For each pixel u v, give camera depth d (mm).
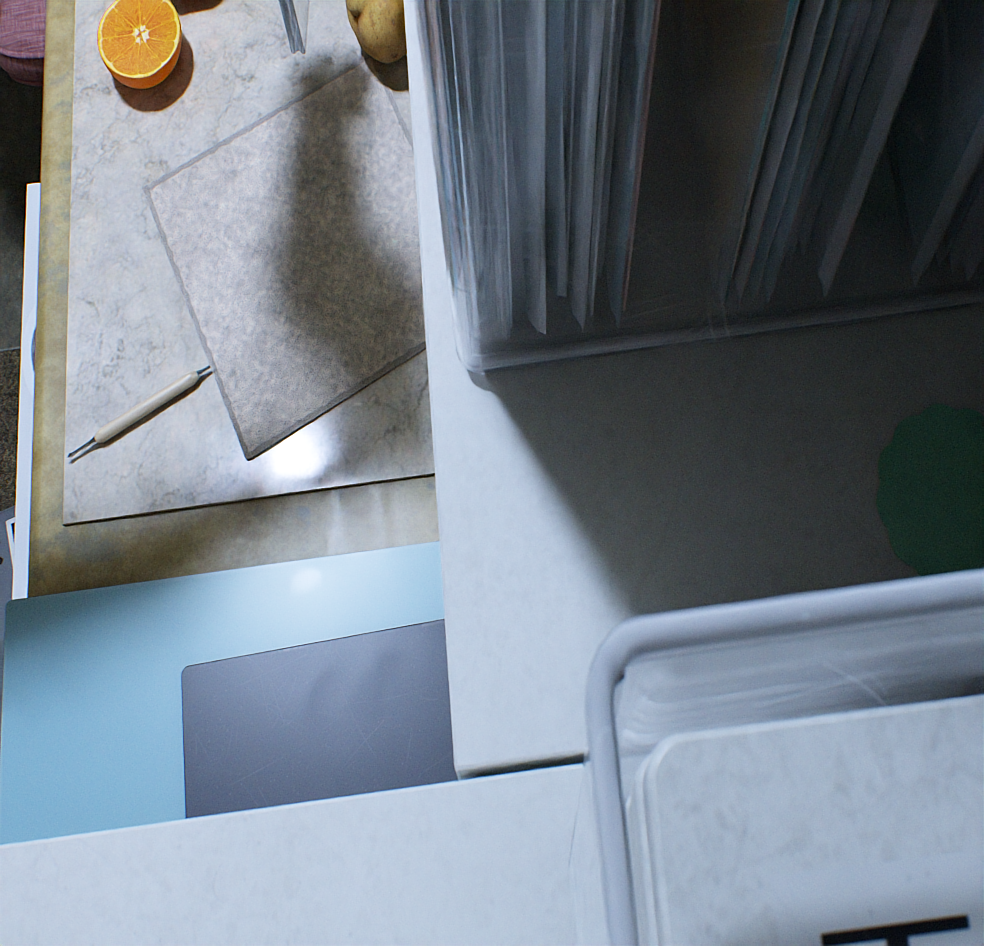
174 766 893
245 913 292
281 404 971
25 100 1919
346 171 1029
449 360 330
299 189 1025
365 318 990
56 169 1043
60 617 926
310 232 1013
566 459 322
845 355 328
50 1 1094
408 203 1019
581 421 324
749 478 319
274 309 995
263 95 1055
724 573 312
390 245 1008
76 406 978
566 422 324
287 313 993
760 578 311
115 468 962
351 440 964
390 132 1038
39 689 911
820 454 320
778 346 329
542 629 309
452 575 313
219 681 903
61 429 976
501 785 298
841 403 324
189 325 995
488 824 296
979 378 325
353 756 885
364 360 980
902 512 315
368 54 1042
